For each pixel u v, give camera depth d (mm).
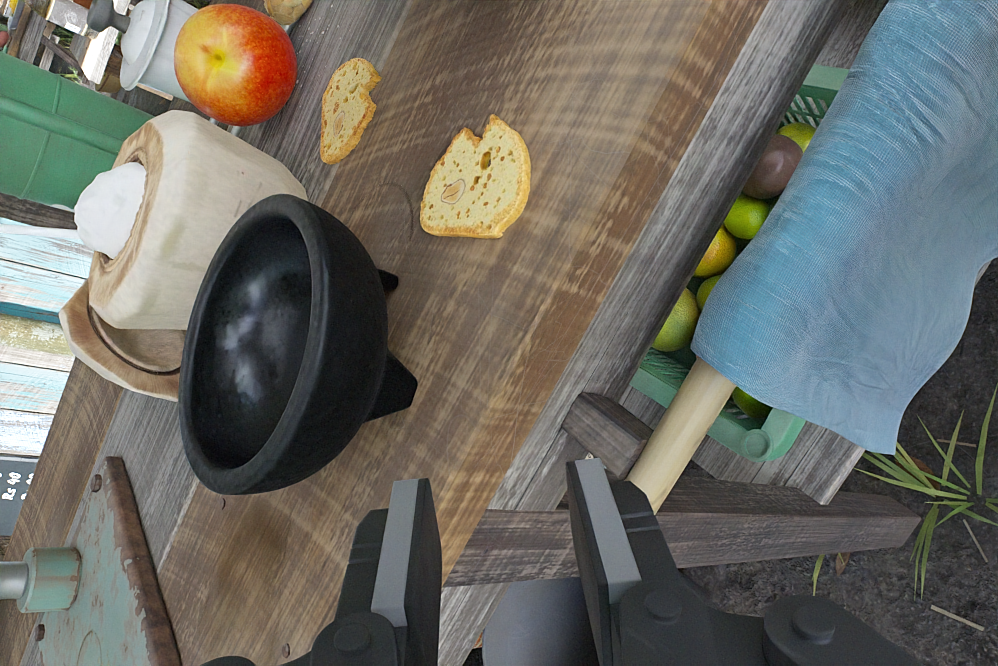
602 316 286
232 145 354
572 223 244
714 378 258
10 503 1995
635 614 92
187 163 322
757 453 593
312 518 323
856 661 80
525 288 254
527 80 278
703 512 446
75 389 685
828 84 617
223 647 359
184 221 321
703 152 274
